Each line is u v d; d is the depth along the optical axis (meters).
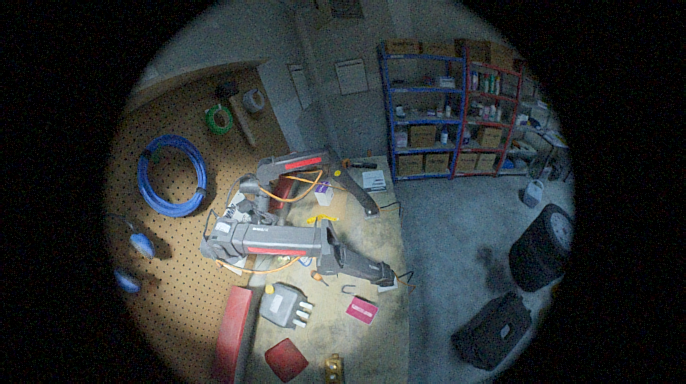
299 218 0.973
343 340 0.479
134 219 0.188
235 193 0.582
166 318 0.205
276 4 0.655
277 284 0.591
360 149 2.431
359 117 2.049
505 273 1.007
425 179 2.202
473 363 0.540
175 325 0.222
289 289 0.569
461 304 1.025
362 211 0.902
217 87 0.400
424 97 1.676
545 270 0.535
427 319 1.050
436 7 0.700
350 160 1.290
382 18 0.998
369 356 0.416
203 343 0.283
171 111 0.270
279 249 0.298
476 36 0.796
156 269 0.229
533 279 0.660
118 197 0.143
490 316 0.628
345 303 0.586
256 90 0.612
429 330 0.976
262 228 0.310
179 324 0.237
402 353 0.394
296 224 0.945
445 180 2.094
